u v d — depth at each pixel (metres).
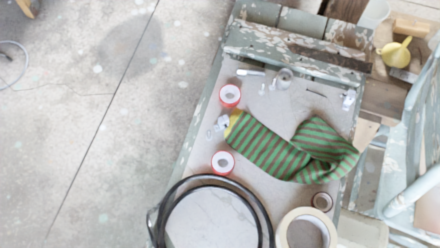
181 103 1.615
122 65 1.685
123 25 1.766
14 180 1.493
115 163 1.516
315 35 0.932
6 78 1.663
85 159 1.523
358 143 0.949
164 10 1.797
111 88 1.643
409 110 1.107
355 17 1.056
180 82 1.653
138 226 1.424
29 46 1.724
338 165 0.782
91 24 1.768
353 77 0.865
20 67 1.684
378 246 0.887
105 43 1.729
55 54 1.708
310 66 0.877
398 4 1.805
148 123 1.581
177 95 1.629
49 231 1.425
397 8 1.796
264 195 0.783
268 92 0.872
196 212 0.770
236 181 0.784
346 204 1.451
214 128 0.837
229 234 0.754
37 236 1.413
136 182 1.487
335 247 0.698
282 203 0.776
